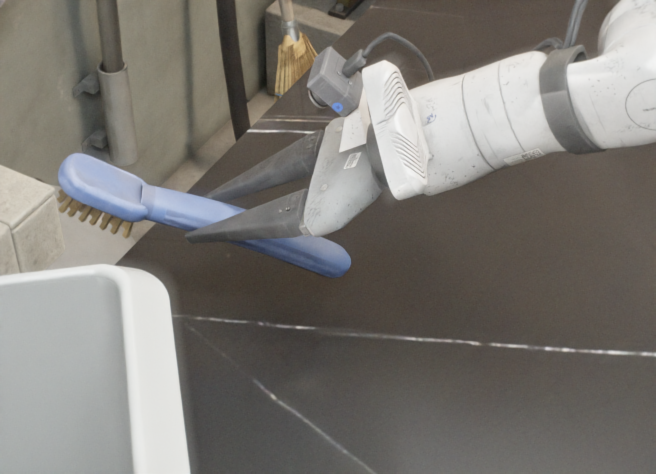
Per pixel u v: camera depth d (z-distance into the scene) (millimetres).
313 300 957
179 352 913
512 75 750
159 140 2312
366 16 1282
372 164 801
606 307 954
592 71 709
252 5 2459
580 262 993
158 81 2233
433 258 995
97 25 1997
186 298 957
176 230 1019
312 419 865
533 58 753
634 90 699
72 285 453
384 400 879
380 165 800
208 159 2443
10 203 1023
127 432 505
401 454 842
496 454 843
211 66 2394
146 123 2247
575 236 1018
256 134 1122
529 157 769
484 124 755
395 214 1037
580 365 907
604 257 998
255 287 967
